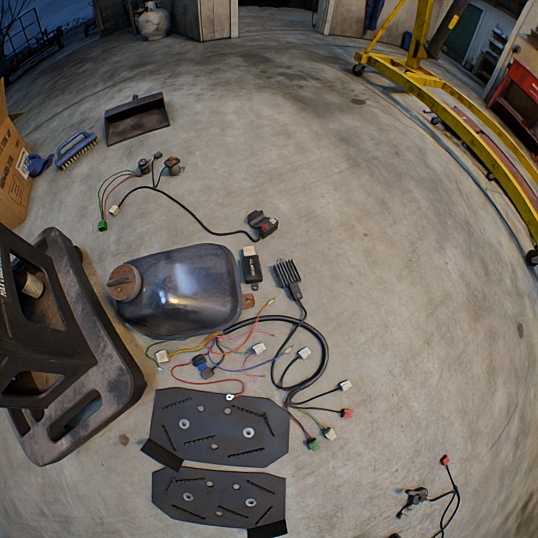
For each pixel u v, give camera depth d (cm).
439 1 86.5
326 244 58.4
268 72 98.3
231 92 87.5
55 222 59.4
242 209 61.6
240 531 31.7
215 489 35.8
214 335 48.1
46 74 149.2
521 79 67.2
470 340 49.0
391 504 33.2
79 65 133.5
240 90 88.4
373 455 39.2
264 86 90.7
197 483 36.2
